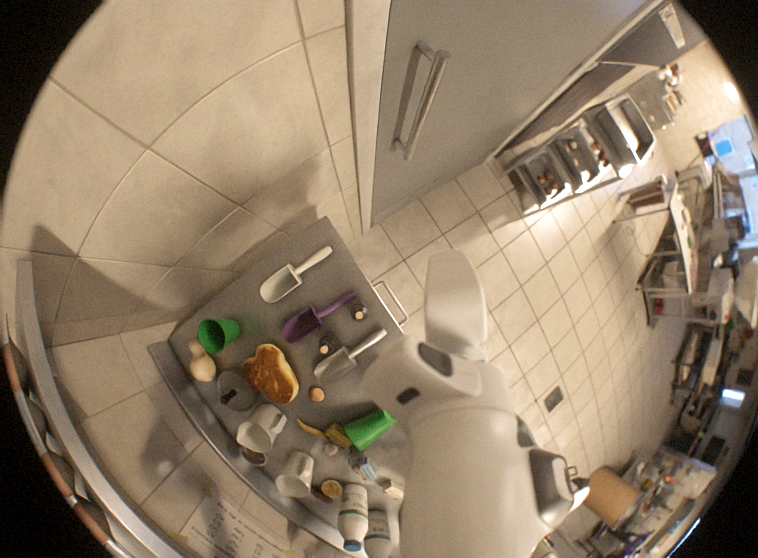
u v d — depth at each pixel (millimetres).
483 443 125
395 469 584
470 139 892
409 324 1506
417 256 1523
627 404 1725
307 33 165
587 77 643
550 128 1568
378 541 424
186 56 101
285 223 628
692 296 1025
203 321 453
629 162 689
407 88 370
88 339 242
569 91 767
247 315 563
